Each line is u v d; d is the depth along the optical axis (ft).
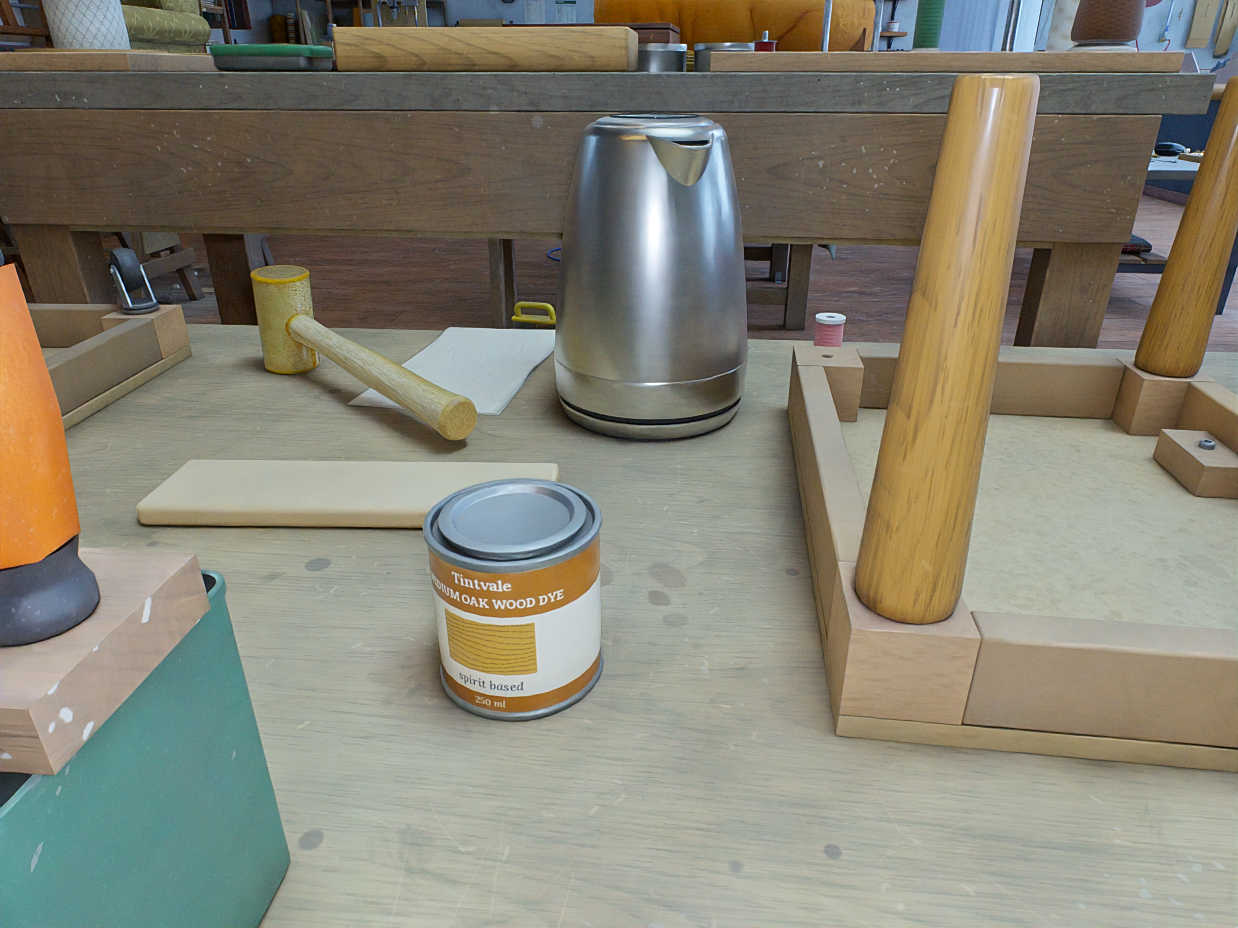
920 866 0.955
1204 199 1.807
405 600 1.437
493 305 8.217
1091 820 1.014
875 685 1.097
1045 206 2.661
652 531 1.656
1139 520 1.620
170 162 2.856
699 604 1.428
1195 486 1.710
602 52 2.614
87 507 1.745
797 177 2.692
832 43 8.002
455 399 1.948
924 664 1.072
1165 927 0.887
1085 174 2.610
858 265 13.636
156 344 2.493
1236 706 1.040
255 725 0.855
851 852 0.972
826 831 0.999
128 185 2.904
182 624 0.701
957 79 0.850
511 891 0.925
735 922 0.891
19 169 2.915
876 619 1.080
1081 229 2.681
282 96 2.730
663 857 0.965
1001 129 0.828
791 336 9.908
